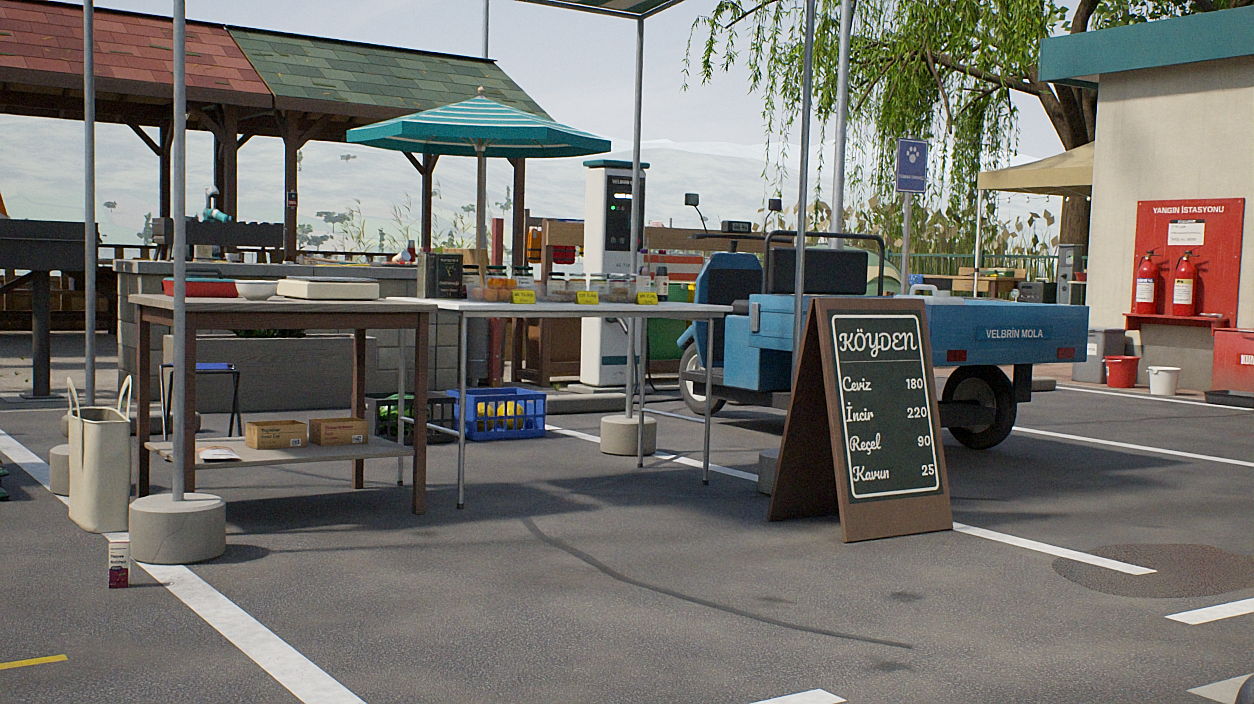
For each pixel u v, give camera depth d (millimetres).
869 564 3864
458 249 11296
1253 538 4449
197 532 3627
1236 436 7312
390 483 4979
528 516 4418
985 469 5791
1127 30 10505
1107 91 10870
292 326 4112
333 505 4523
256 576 3511
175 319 3663
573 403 7395
